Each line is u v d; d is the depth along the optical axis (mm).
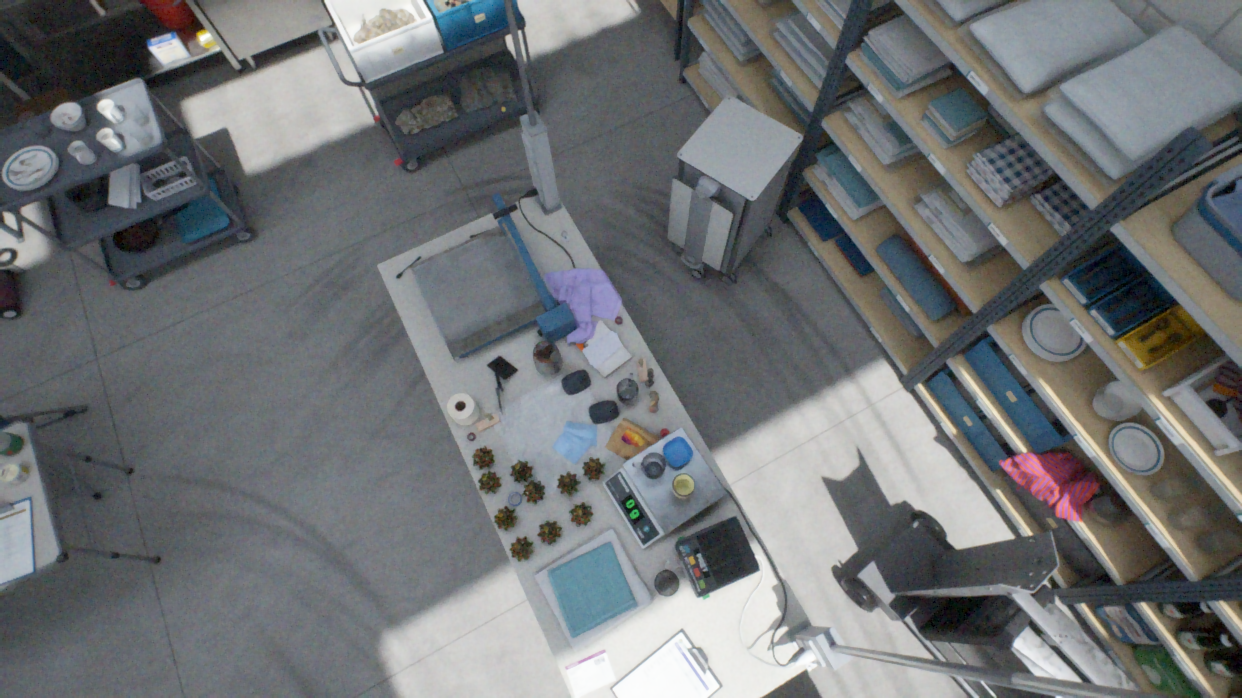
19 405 3674
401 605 3272
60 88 3870
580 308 2849
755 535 2508
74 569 3350
